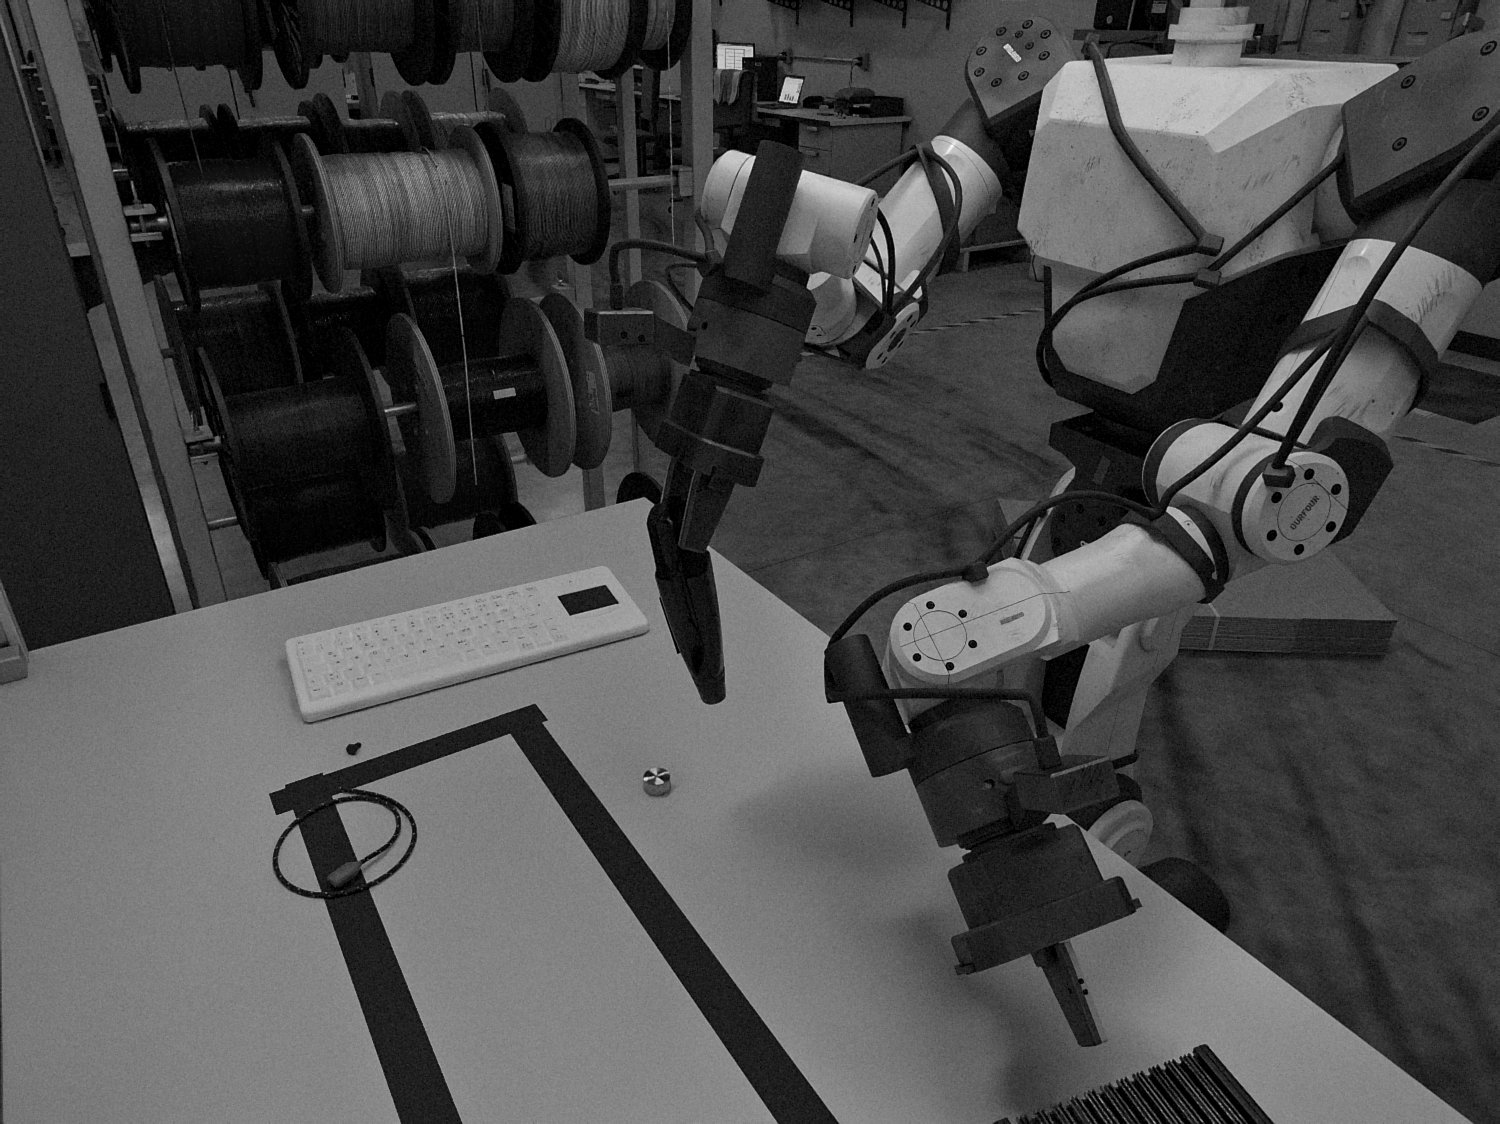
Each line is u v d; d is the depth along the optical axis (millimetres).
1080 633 714
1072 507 1025
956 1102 673
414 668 1074
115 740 998
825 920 806
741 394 752
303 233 1685
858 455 3770
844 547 3126
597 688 1079
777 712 1044
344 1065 693
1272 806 2119
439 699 1060
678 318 2160
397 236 1812
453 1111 665
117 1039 710
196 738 1001
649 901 822
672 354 752
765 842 881
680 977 758
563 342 2171
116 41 1586
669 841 882
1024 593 685
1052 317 923
